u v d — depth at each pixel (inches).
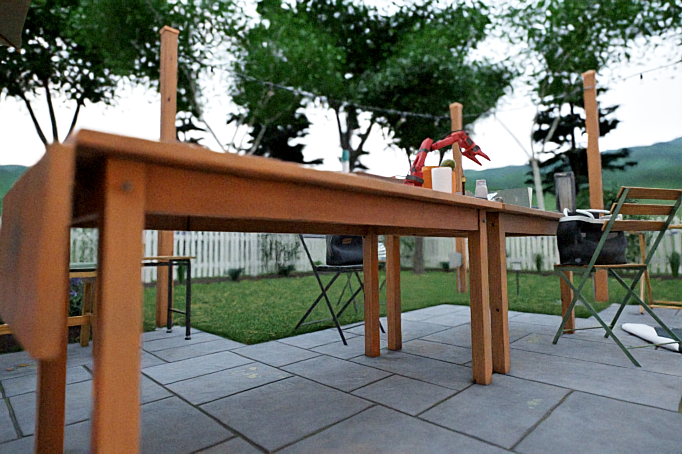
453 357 76.34
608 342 86.56
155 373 68.71
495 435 44.47
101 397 23.82
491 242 68.27
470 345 85.64
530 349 81.66
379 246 136.37
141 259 25.86
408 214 48.63
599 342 87.24
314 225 69.18
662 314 120.97
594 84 147.43
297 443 43.33
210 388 60.85
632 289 85.16
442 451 41.17
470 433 45.03
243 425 47.88
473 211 61.35
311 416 50.15
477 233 62.37
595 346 83.33
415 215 49.72
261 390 59.76
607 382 61.23
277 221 63.49
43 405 39.91
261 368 70.83
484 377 60.64
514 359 74.52
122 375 24.66
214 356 79.31
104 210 24.81
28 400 56.97
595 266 77.42
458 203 54.96
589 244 80.40
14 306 27.21
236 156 29.17
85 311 88.49
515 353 78.72
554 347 82.99
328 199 38.88
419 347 84.48
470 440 43.44
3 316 32.15
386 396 56.70
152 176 26.95
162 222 50.47
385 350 82.31
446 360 74.39
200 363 74.49
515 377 64.70
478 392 57.74
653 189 73.77
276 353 81.05
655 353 77.29
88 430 47.08
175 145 25.94
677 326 102.70
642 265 81.64
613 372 66.00
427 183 62.84
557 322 110.12
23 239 26.38
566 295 96.12
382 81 276.93
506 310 67.47
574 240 81.96
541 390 58.27
